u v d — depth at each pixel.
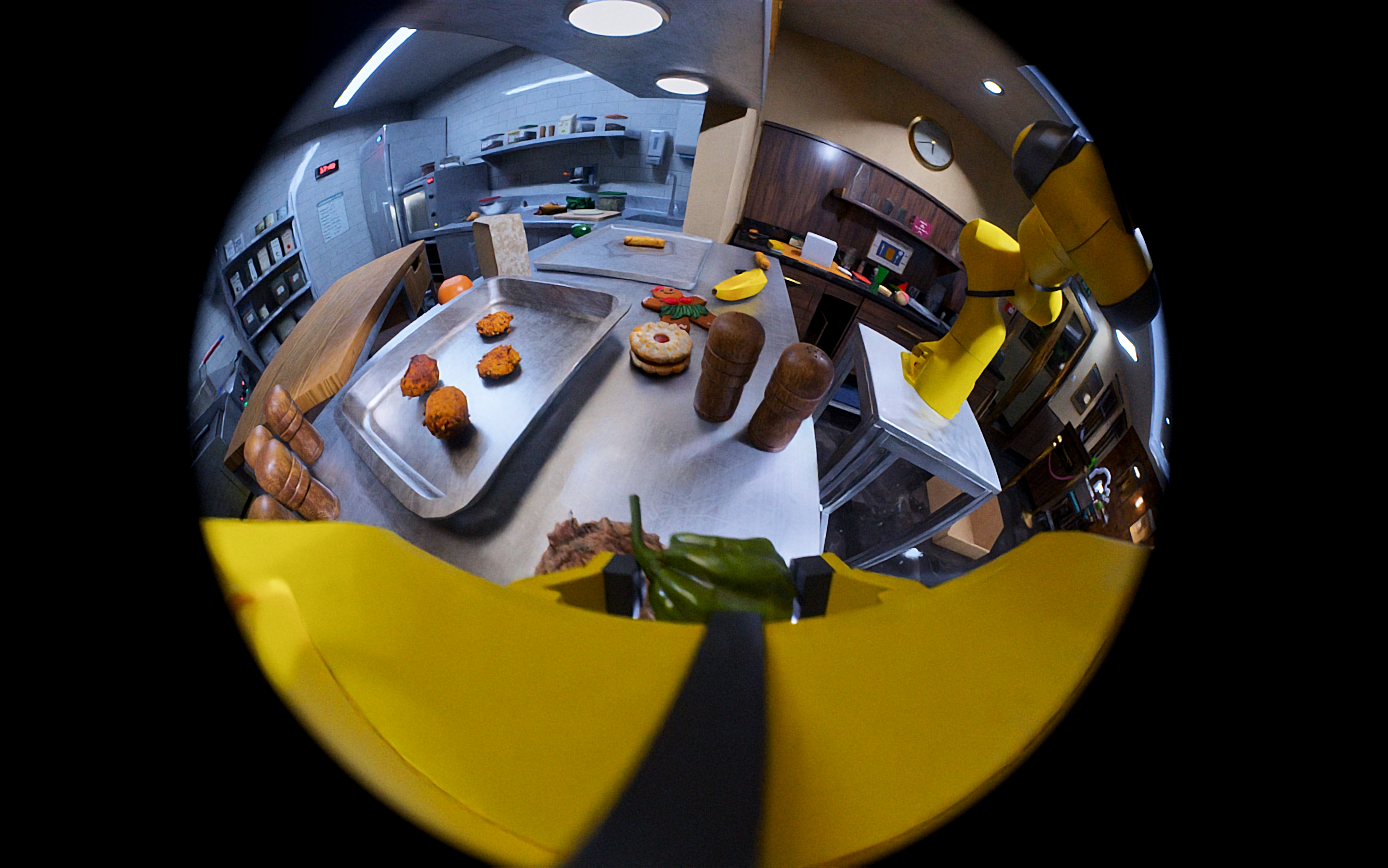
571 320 0.341
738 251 0.725
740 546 0.068
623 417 0.247
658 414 0.256
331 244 0.801
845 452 0.442
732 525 0.193
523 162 1.365
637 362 0.283
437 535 0.141
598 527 0.119
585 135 1.048
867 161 0.945
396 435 0.181
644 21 0.098
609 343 0.319
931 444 0.342
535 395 0.197
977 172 0.611
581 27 0.096
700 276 0.516
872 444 0.398
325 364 0.203
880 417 0.363
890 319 1.173
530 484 0.188
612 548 0.105
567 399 0.251
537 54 0.650
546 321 0.333
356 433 0.132
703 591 0.055
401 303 0.555
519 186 1.518
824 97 0.760
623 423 0.242
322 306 0.330
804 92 0.776
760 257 0.628
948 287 1.258
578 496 0.190
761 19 0.082
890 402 0.396
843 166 1.036
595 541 0.107
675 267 0.523
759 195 1.334
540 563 0.106
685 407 0.266
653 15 0.088
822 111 0.837
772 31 0.207
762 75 0.237
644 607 0.090
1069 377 0.934
